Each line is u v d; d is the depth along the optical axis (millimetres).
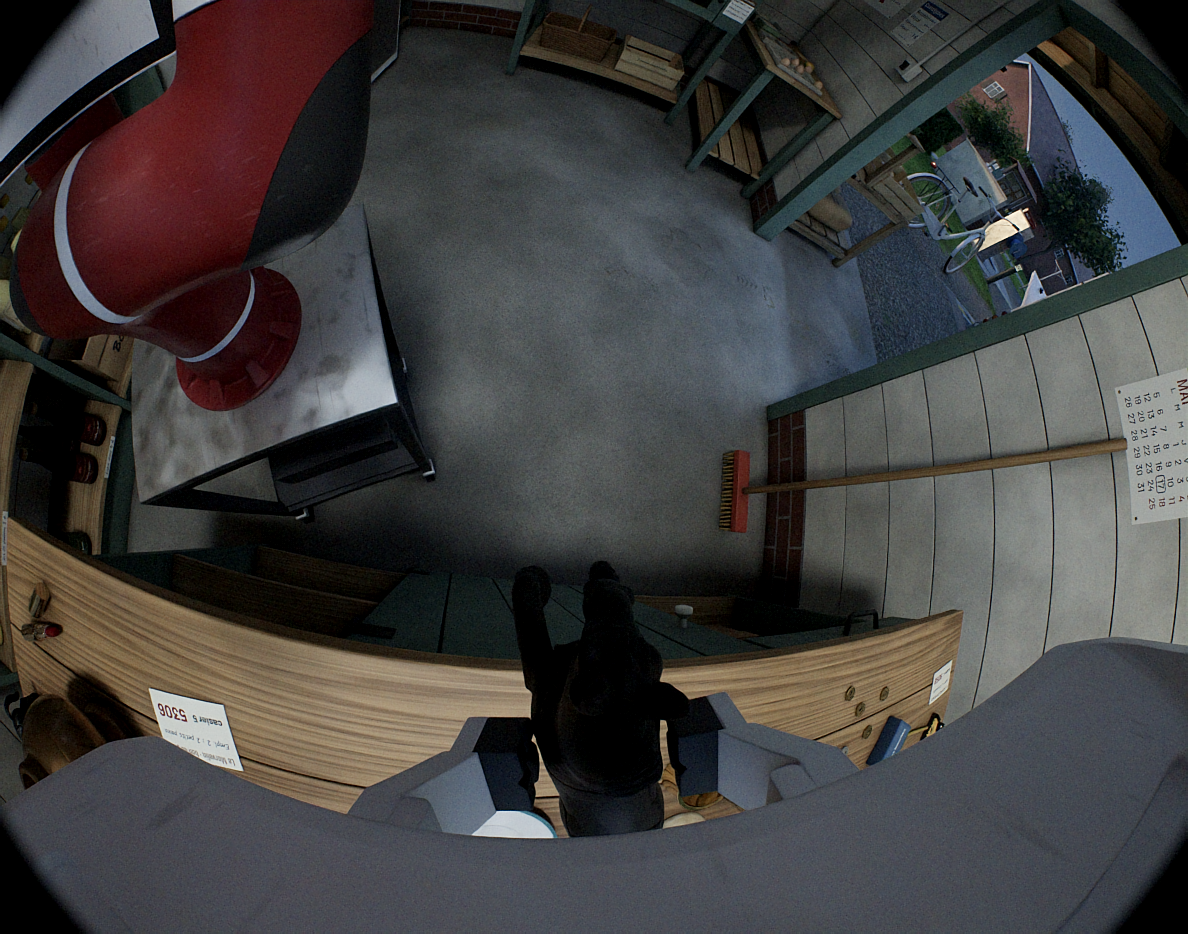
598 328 1378
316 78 88
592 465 1300
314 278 413
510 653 415
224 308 267
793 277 1833
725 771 62
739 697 365
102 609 154
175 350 245
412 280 1170
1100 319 352
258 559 825
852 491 1132
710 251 1639
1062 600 429
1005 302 4848
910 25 571
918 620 540
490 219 1295
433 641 406
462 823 55
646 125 1680
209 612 217
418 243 1190
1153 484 236
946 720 622
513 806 64
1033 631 482
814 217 1809
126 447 671
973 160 3809
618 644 54
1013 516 602
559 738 55
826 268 1982
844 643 431
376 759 243
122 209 64
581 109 1549
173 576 449
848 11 842
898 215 1458
